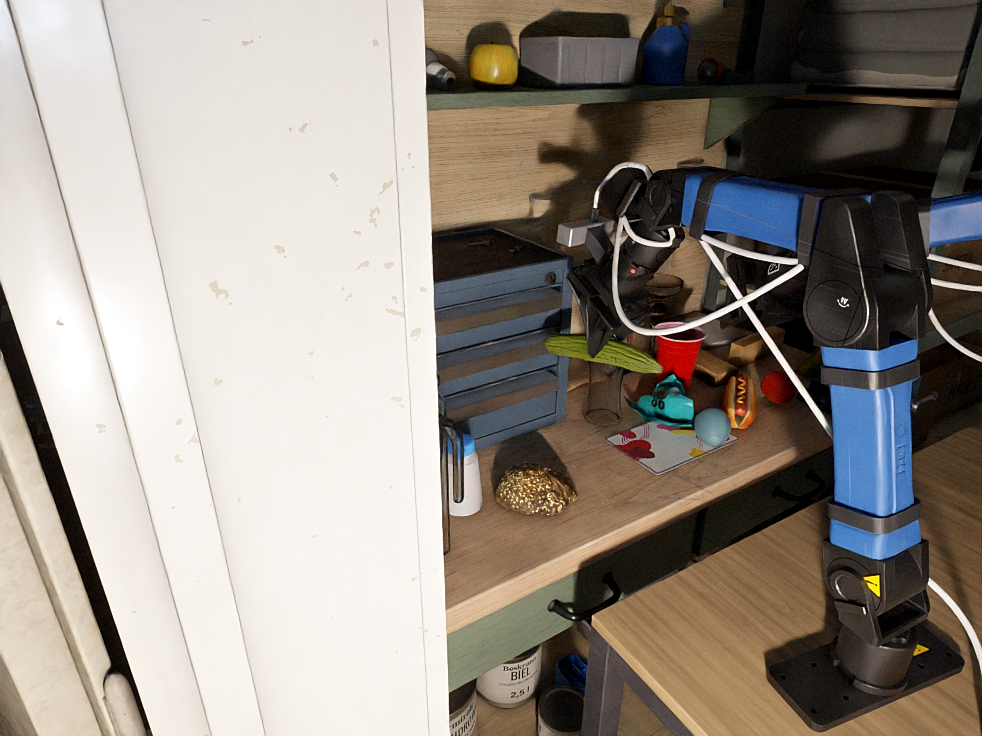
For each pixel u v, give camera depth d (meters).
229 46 0.281
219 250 0.309
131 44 0.262
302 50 0.297
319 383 0.364
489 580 0.811
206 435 0.339
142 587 0.351
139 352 0.294
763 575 0.788
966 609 0.741
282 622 0.412
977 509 0.905
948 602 0.644
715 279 1.659
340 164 0.326
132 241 0.277
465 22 1.064
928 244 0.812
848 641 0.639
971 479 0.970
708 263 1.686
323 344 0.357
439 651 0.506
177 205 0.293
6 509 0.332
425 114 0.340
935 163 2.128
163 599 0.361
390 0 0.310
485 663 0.878
